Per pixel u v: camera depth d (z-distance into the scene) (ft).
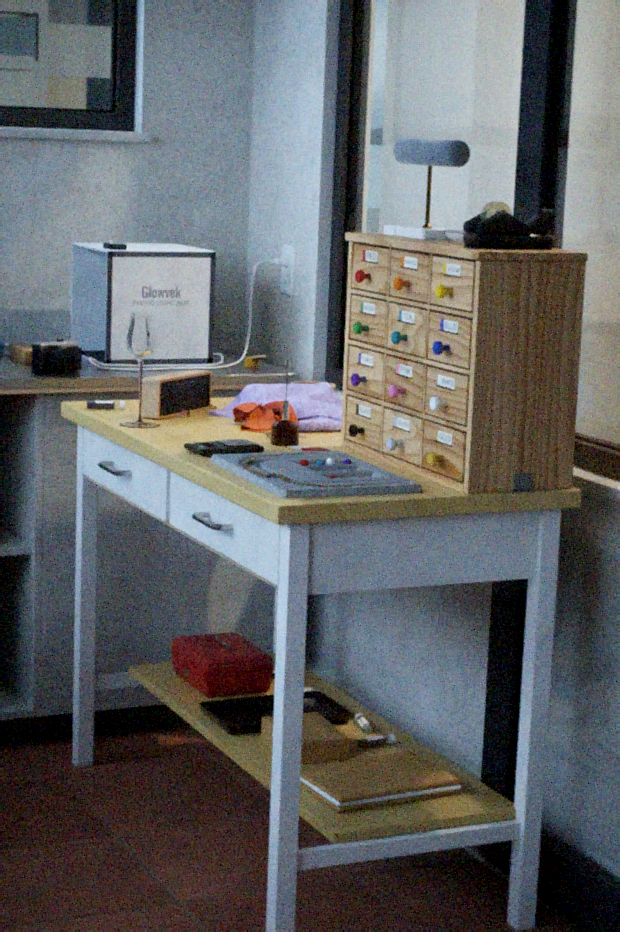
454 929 10.264
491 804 10.287
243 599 13.459
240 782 12.473
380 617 12.937
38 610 12.811
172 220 14.514
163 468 10.859
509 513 9.812
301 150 13.819
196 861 11.080
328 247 13.673
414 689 12.517
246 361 13.442
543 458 9.778
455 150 10.155
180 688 12.206
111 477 11.725
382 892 10.731
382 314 10.413
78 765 12.630
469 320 9.530
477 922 10.368
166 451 10.547
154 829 11.574
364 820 9.971
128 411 11.988
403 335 10.150
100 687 12.629
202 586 13.303
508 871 11.084
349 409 10.844
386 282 10.353
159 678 12.411
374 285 10.489
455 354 9.675
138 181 14.342
